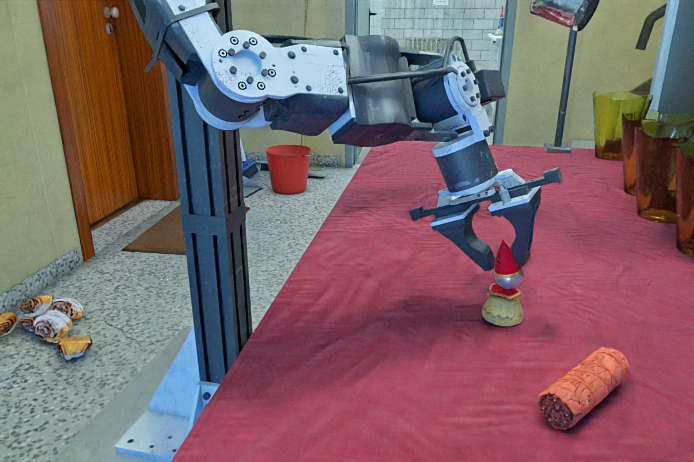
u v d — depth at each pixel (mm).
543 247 842
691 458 442
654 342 598
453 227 624
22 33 2092
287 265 2509
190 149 684
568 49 1353
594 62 3598
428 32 7258
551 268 772
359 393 516
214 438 460
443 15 7157
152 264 2513
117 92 3113
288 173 3427
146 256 2596
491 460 439
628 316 650
